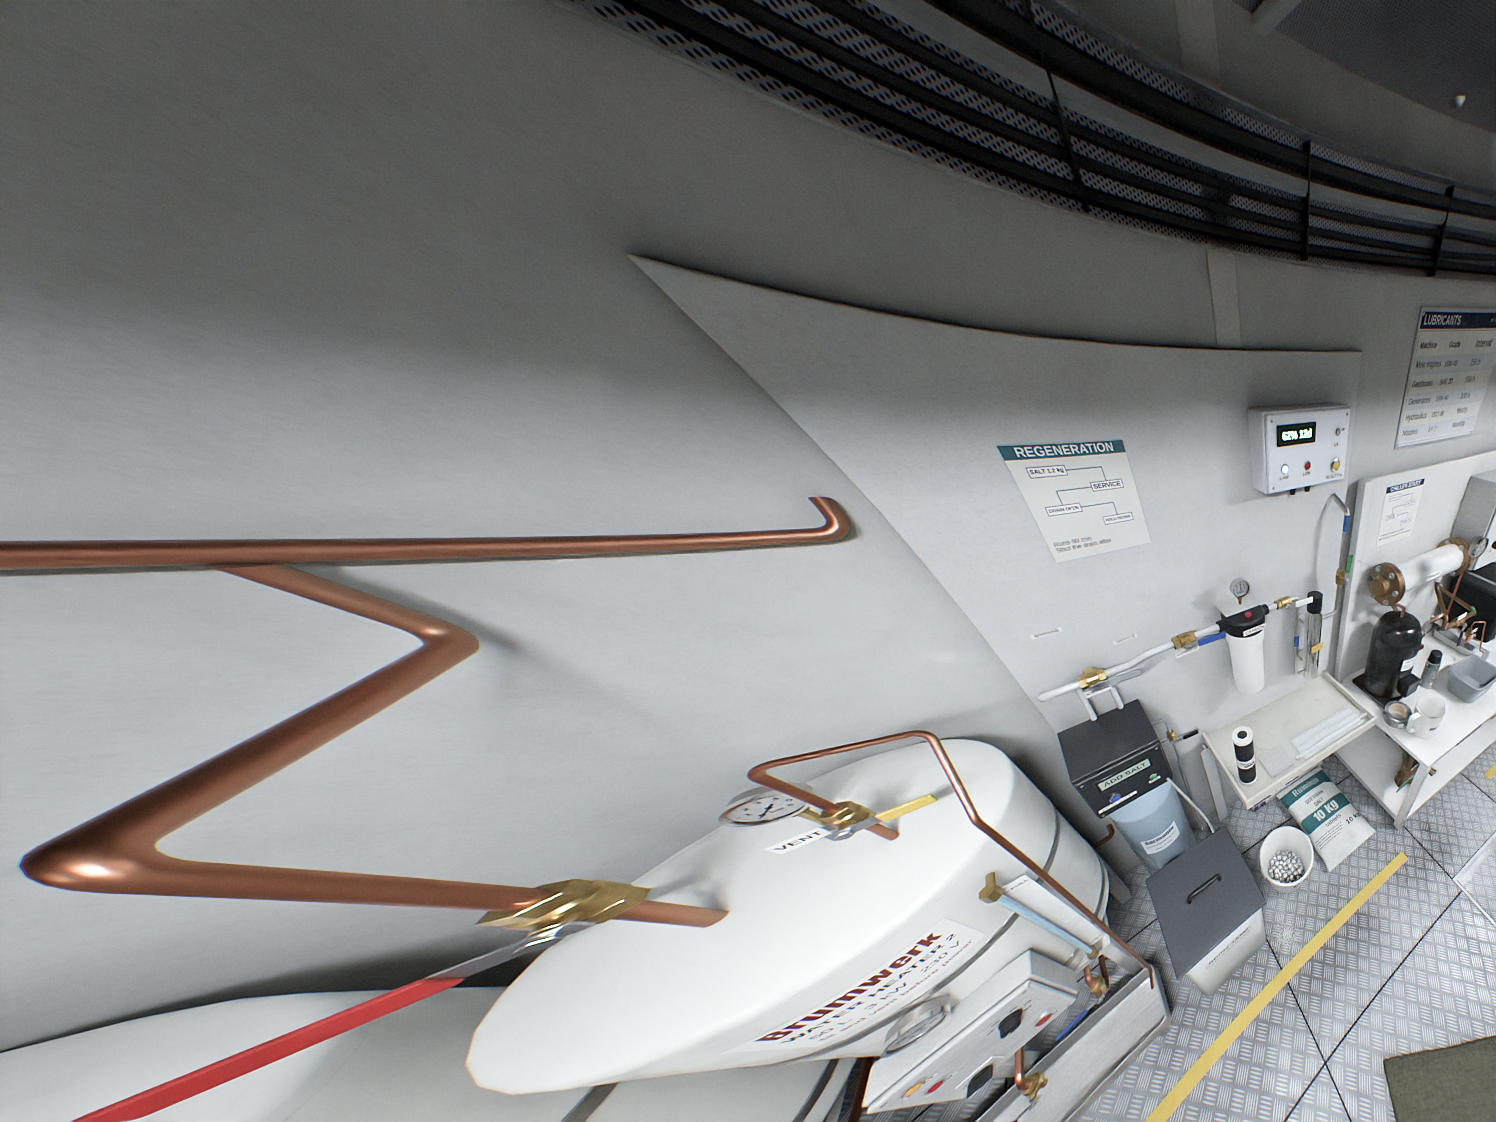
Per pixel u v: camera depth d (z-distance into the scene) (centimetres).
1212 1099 119.9
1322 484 106.9
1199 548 94.4
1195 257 66.9
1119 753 91.1
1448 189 86.8
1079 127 54.5
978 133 51.7
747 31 45.1
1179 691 118.2
